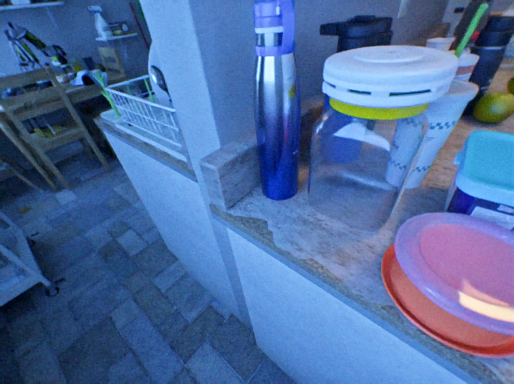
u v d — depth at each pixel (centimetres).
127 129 75.6
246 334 111.9
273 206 44.5
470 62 38.6
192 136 47.7
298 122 36.8
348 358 49.5
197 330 115.1
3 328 124.3
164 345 111.3
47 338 118.5
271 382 97.2
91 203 199.8
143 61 297.3
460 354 24.9
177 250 124.2
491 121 59.5
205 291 130.2
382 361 40.9
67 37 238.1
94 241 166.2
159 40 37.8
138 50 288.6
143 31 284.9
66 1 228.0
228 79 39.0
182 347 110.0
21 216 194.7
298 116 36.1
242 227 42.2
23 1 198.4
